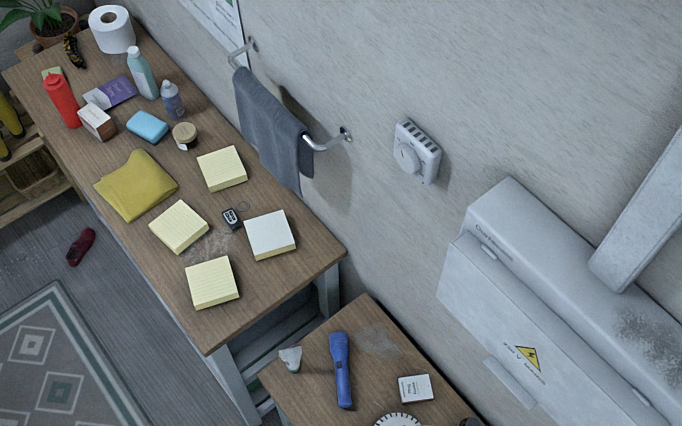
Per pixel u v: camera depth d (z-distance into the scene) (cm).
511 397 128.1
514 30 69.7
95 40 195.6
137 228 162.1
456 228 106.2
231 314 150.3
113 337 233.6
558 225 80.9
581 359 76.2
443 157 96.7
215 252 158.6
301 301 188.8
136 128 174.2
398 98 97.6
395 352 151.8
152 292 242.7
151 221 163.1
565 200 79.0
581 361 76.0
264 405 214.1
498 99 78.5
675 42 54.8
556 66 67.7
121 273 246.7
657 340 73.1
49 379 225.2
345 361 147.5
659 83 58.5
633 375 73.2
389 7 86.2
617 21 58.4
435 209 108.5
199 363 228.7
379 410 144.9
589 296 75.9
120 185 167.4
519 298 80.1
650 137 62.9
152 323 236.4
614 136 66.6
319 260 157.5
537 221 81.2
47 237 254.8
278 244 156.5
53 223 258.0
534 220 81.2
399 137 98.6
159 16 177.6
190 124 172.4
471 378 140.2
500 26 71.1
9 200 245.8
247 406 195.6
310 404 145.6
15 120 221.8
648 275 74.5
